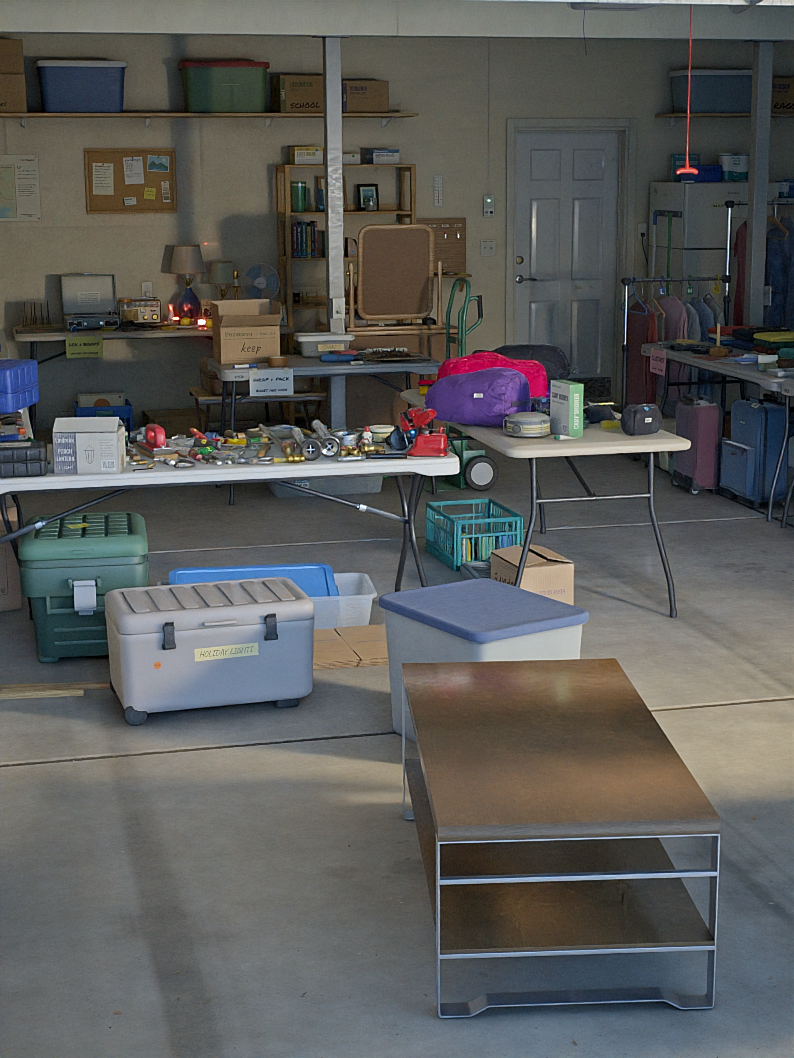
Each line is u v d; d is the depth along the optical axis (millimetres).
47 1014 3711
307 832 4713
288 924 4143
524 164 12496
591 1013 3699
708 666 6237
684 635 6647
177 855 4562
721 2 5078
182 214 11883
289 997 3779
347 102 11695
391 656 5459
